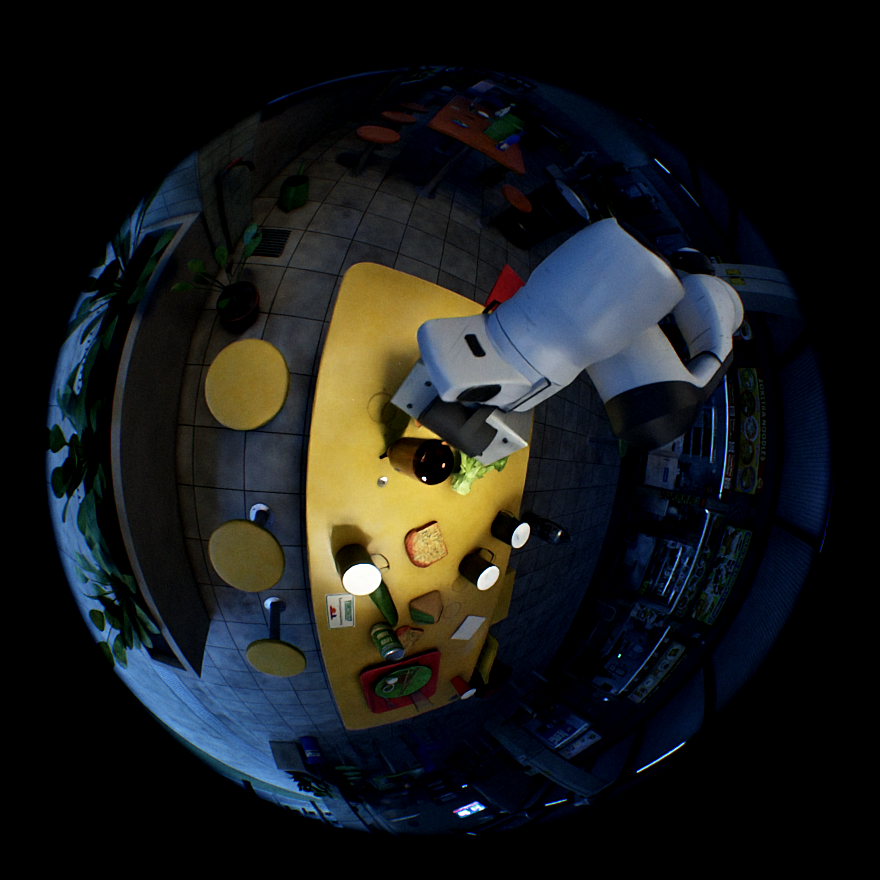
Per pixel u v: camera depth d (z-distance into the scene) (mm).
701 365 139
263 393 607
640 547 3912
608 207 1494
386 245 1104
